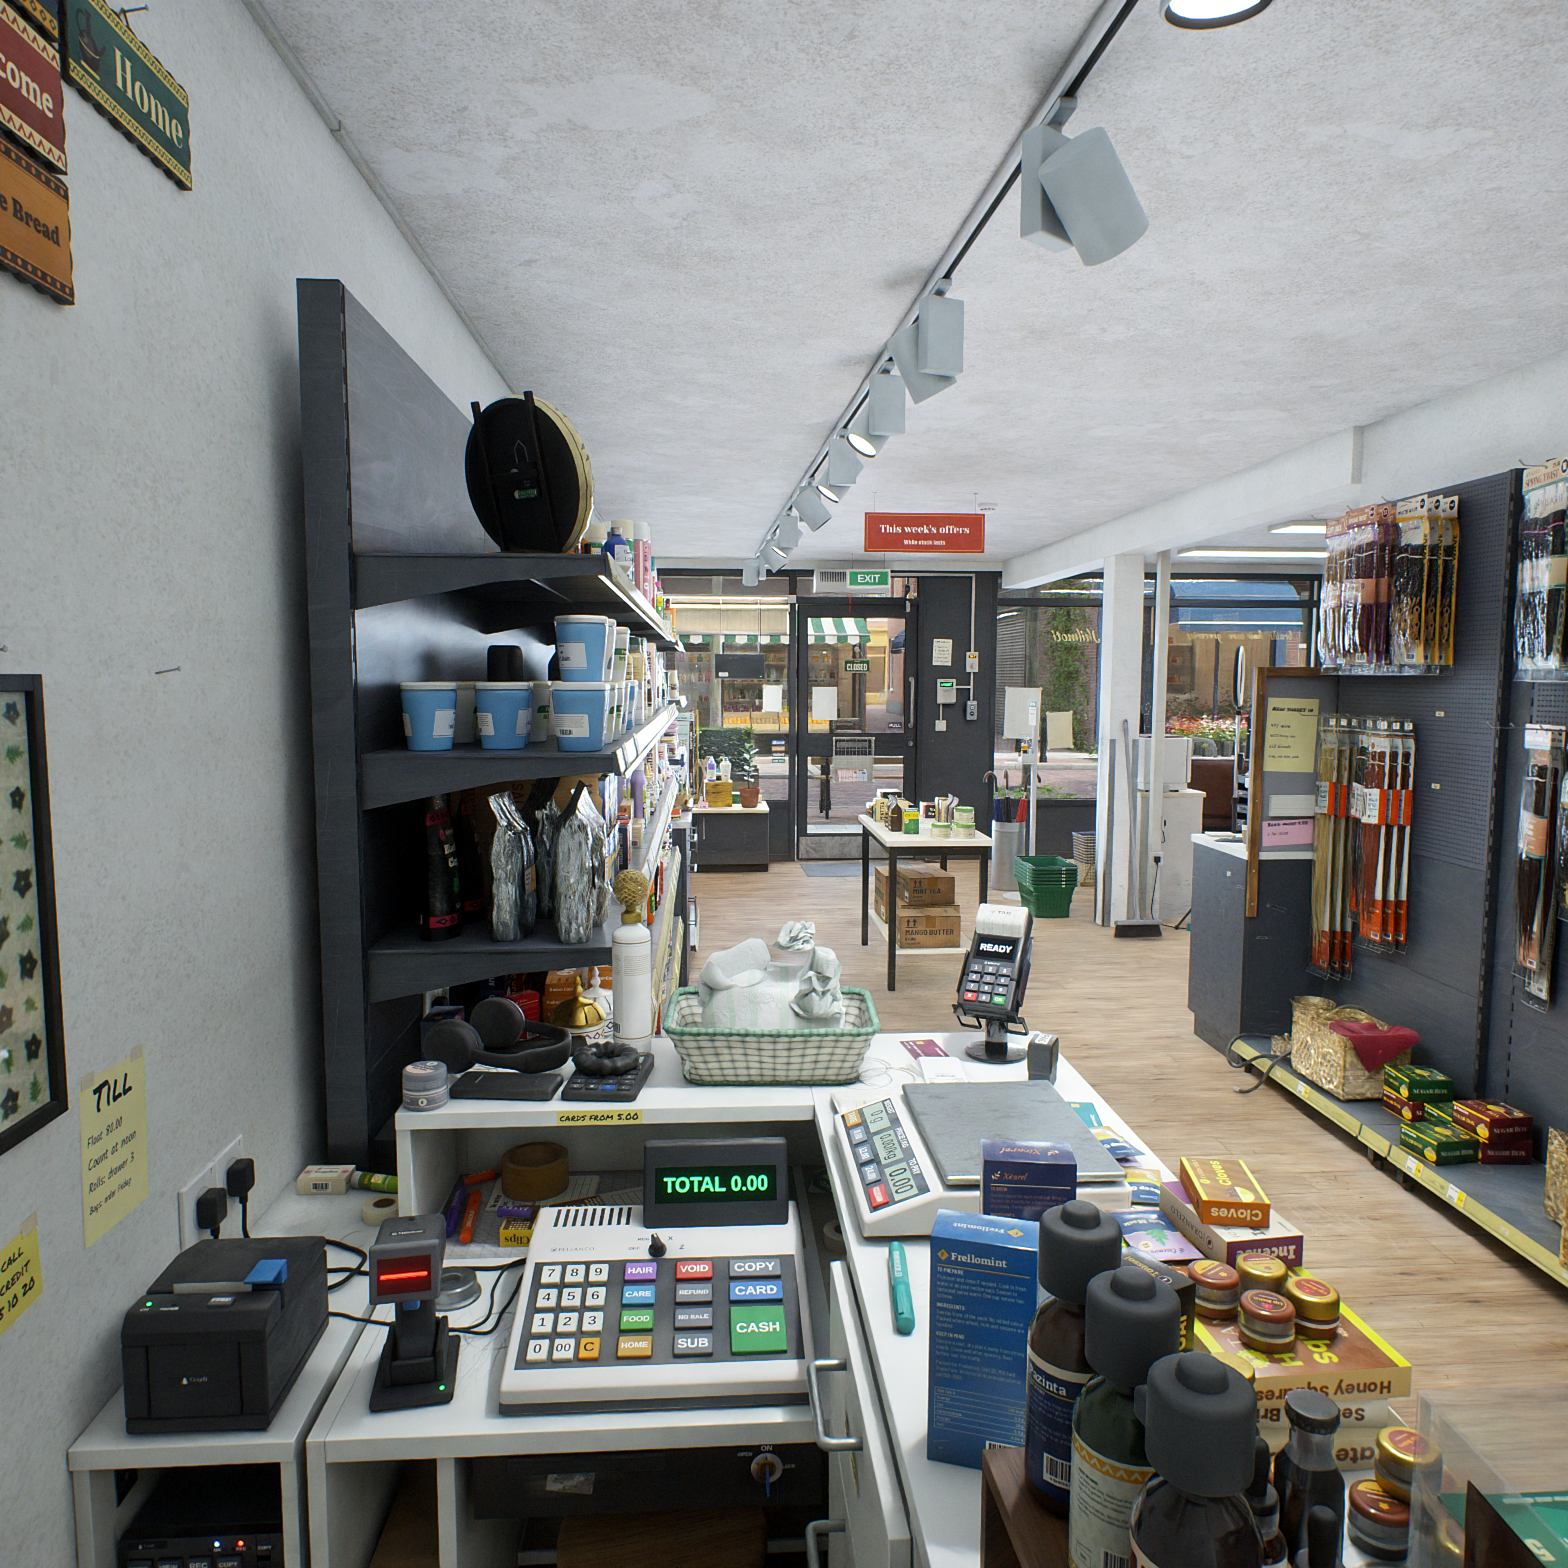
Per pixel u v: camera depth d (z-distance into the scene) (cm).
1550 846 310.1
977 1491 77.0
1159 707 684.9
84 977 113.6
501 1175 164.3
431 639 212.2
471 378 301.8
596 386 361.7
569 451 170.6
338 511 163.2
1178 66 171.5
